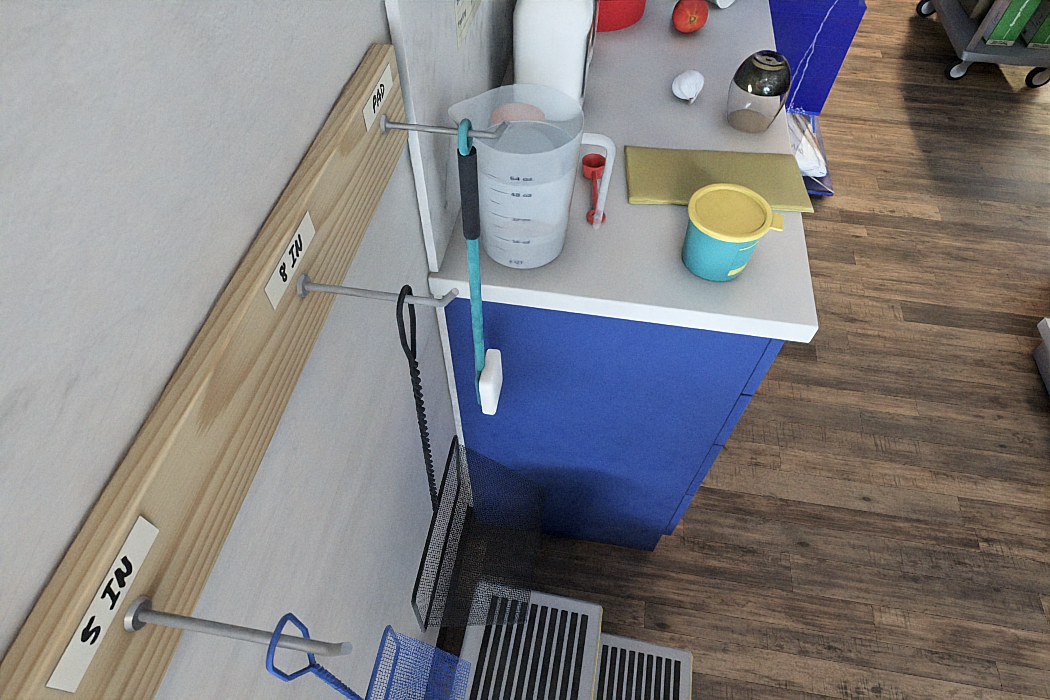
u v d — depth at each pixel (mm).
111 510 275
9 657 240
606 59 1110
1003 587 1444
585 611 1022
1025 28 2640
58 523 262
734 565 1470
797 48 1825
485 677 962
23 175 225
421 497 951
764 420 1704
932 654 1358
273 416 394
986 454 1647
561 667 972
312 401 502
